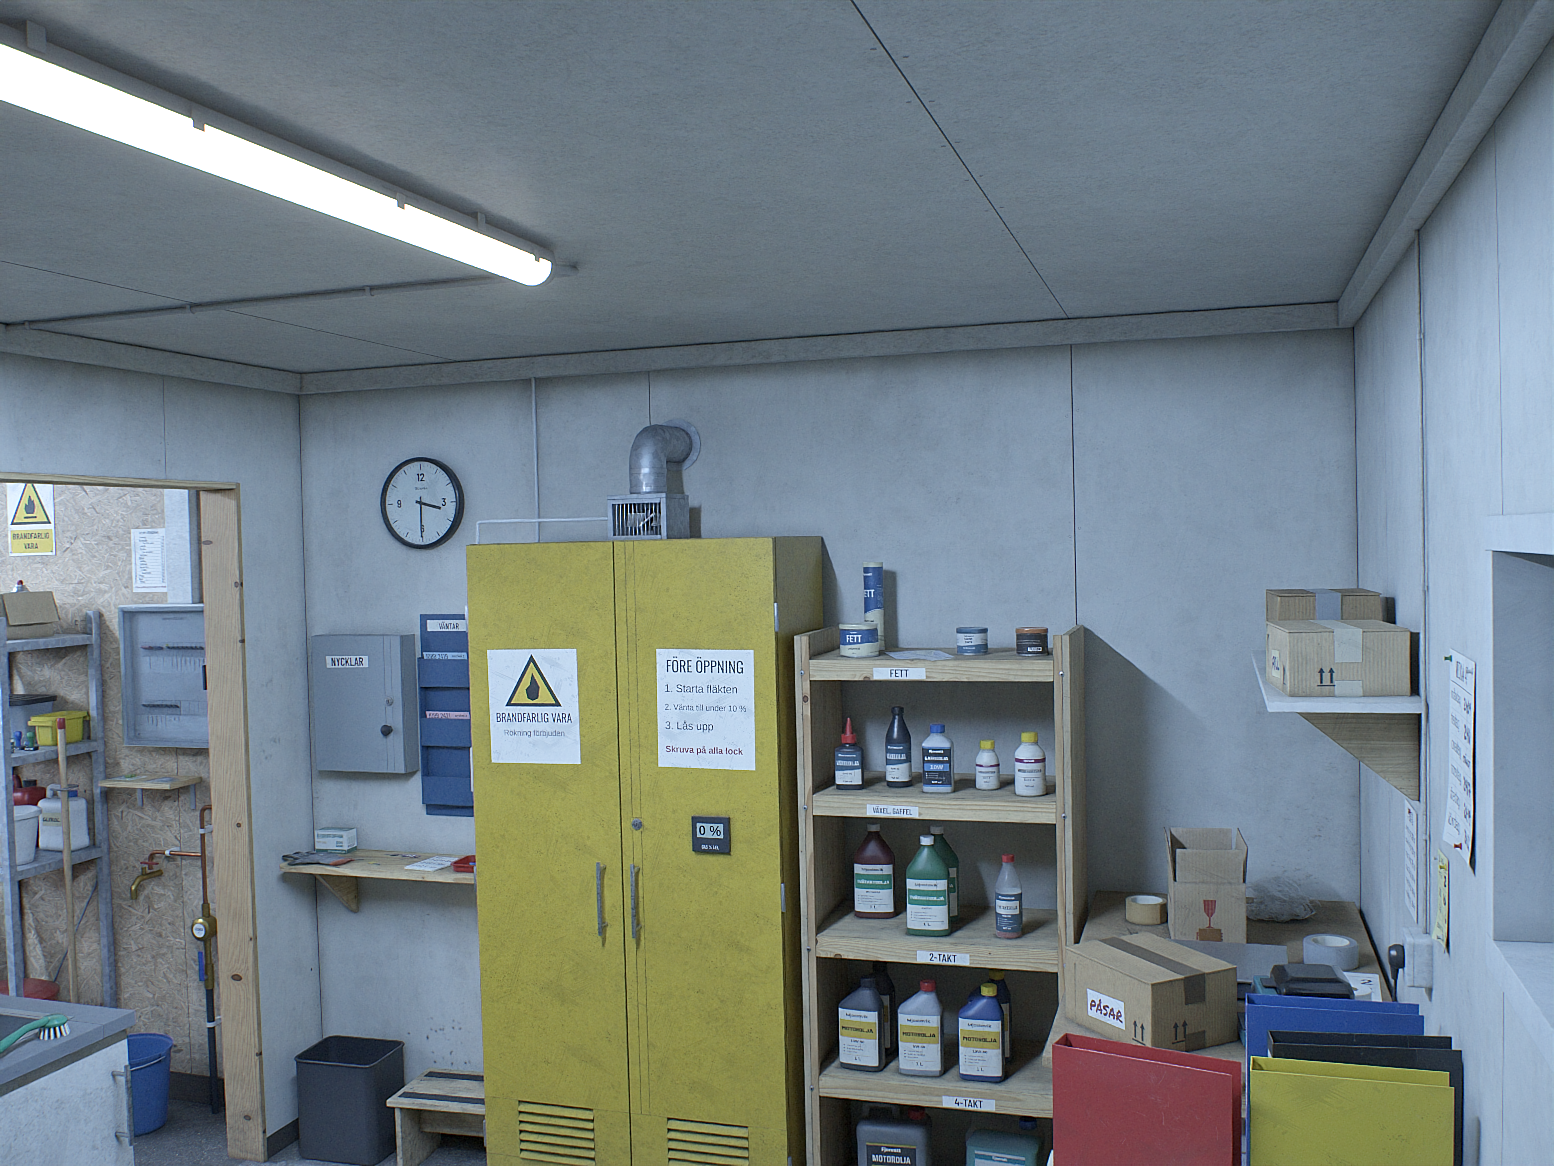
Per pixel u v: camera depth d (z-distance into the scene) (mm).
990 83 1697
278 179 1810
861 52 1578
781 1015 3431
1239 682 3514
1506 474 1672
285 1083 4203
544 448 4080
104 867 4593
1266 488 3479
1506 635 1753
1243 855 3063
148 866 4507
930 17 1474
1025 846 3692
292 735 4277
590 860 3575
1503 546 1678
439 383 4142
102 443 3547
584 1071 3601
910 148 1977
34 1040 2632
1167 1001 2436
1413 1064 2007
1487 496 1791
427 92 1676
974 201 2301
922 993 3460
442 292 3001
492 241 2335
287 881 4238
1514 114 1575
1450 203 2012
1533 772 1748
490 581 3636
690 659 3473
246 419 4092
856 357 3788
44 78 1425
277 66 1567
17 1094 2538
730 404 3902
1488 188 1736
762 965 3442
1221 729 3531
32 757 4316
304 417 4329
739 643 3433
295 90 1652
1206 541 3527
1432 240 2183
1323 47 1583
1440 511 2166
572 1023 3607
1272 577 3482
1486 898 1806
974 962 3343
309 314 3228
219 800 4090
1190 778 3558
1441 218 2093
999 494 3683
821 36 1524
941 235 2557
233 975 4096
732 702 3443
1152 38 1549
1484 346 1790
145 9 1385
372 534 4267
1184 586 3547
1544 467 1478
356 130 1820
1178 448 3541
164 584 4511
